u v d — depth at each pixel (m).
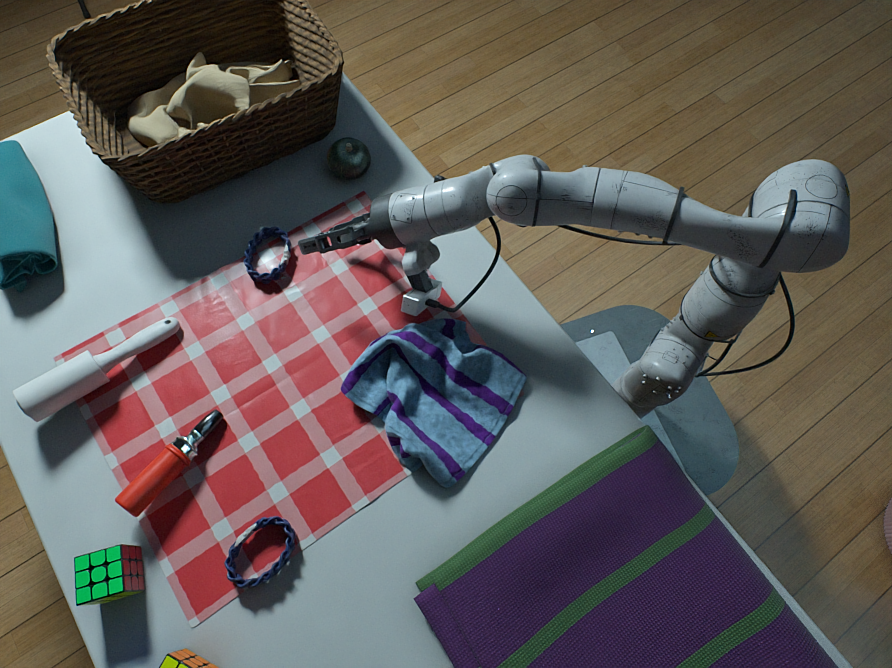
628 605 0.720
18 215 0.878
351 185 0.981
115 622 0.716
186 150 0.846
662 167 1.939
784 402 1.627
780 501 1.520
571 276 1.768
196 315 0.879
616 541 0.746
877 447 1.583
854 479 1.547
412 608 0.730
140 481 0.735
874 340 1.709
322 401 0.831
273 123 0.900
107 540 0.752
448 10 2.207
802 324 1.723
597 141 1.976
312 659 0.705
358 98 1.057
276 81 1.015
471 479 0.794
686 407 1.302
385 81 2.059
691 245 0.669
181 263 0.914
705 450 1.265
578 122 2.007
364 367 0.818
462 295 0.904
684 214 0.641
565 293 1.745
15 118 1.953
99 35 0.935
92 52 0.945
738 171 1.941
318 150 1.008
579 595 0.723
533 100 2.041
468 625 0.694
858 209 1.892
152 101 0.999
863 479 1.548
